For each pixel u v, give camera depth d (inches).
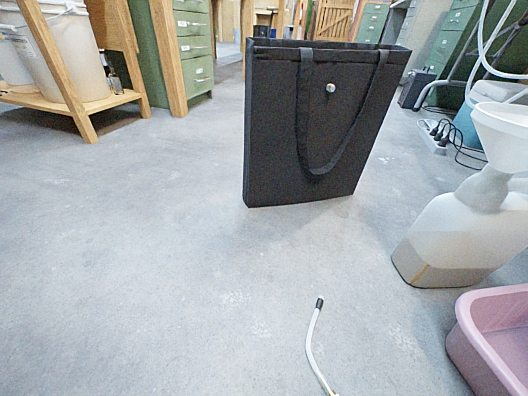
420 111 65.13
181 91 46.45
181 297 17.63
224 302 17.53
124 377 13.56
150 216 24.49
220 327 16.09
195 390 13.29
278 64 17.28
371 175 34.42
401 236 24.45
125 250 20.79
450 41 64.62
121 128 42.50
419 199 30.17
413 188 32.24
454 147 45.28
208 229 23.50
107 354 14.41
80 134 39.39
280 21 106.05
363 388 13.85
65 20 31.27
